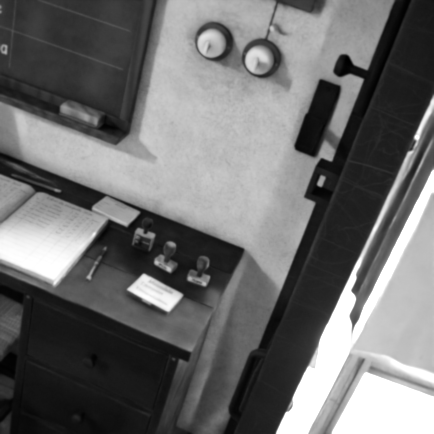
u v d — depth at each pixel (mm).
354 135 1563
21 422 1782
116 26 1598
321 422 1620
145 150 1761
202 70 1603
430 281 1332
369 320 1394
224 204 1763
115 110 1710
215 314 1949
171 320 1499
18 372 1684
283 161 1651
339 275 665
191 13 1544
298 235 1737
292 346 727
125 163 1799
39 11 1641
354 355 1493
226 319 1945
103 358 1562
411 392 2298
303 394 2495
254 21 1507
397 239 1334
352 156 604
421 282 1335
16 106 1712
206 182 1749
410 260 1305
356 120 1544
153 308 1514
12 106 1717
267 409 783
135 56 1610
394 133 580
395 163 591
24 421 1775
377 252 1522
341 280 666
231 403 1071
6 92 1741
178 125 1695
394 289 1346
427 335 1387
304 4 1434
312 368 2625
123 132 1713
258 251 1799
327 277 671
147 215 1822
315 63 1509
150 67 1642
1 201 1676
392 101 568
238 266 1843
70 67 1690
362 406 2185
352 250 647
